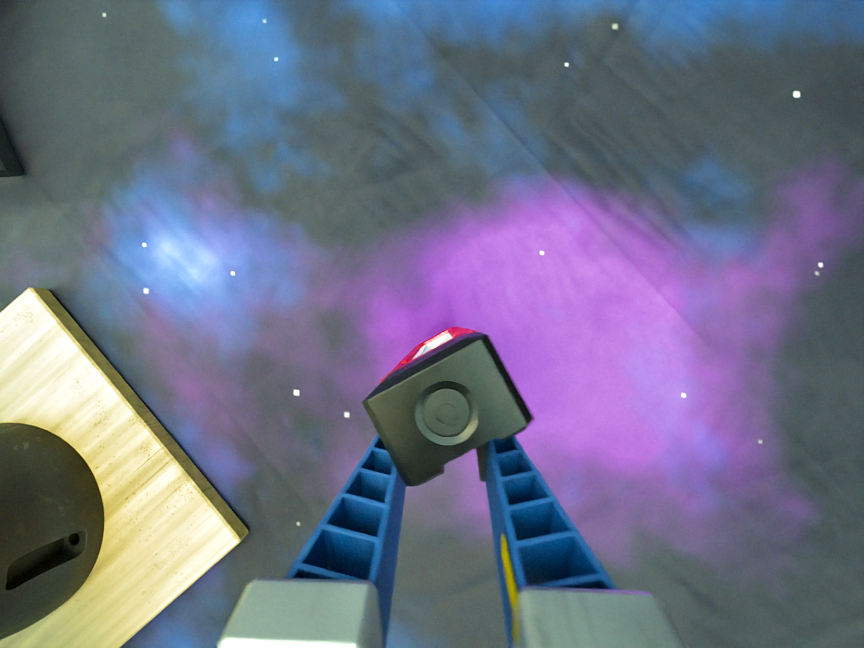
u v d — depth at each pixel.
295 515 0.272
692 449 0.260
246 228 0.277
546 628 0.056
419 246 0.271
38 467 0.243
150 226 0.280
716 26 0.264
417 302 0.270
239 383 0.275
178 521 0.262
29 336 0.269
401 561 0.268
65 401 0.267
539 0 0.270
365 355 0.271
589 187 0.266
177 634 0.275
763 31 0.262
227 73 0.280
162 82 0.282
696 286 0.261
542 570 0.078
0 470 0.231
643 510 0.261
